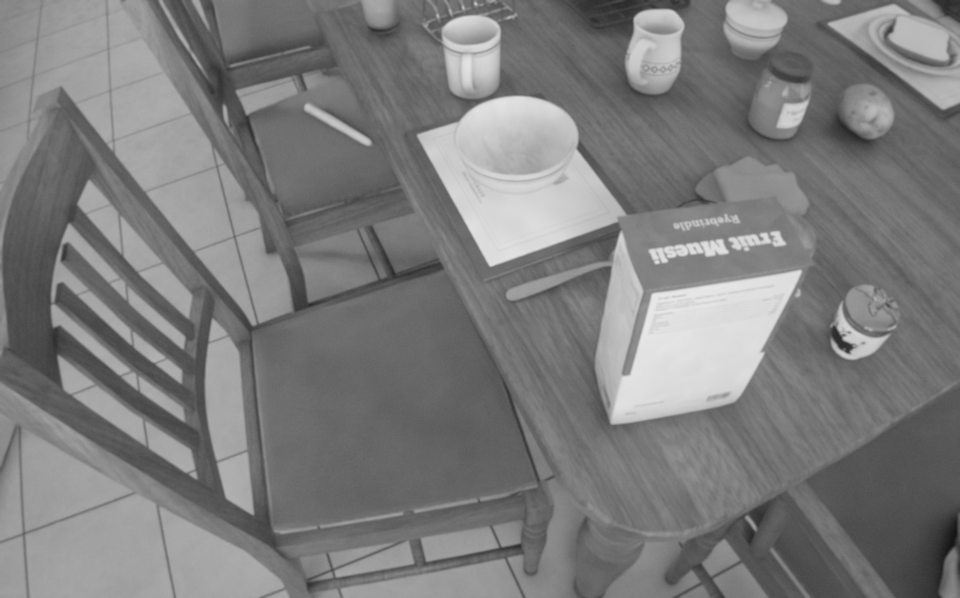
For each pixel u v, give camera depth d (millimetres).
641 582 1279
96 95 2385
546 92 1000
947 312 729
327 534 939
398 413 1011
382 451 976
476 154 885
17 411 525
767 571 876
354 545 969
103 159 792
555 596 1274
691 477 635
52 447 1511
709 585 1101
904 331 717
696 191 856
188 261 967
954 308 732
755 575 914
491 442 979
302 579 1050
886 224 815
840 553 646
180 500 725
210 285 1024
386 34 1121
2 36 2758
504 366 722
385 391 1035
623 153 912
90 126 780
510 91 1006
